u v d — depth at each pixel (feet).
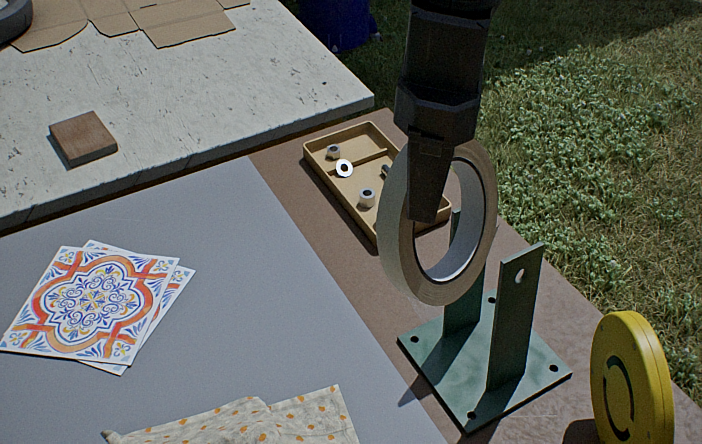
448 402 2.416
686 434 2.357
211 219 3.120
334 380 2.487
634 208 7.457
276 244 3.003
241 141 3.612
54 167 3.409
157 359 2.556
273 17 4.609
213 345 2.602
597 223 7.302
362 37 9.743
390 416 2.381
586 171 7.933
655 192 7.618
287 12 4.665
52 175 3.363
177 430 2.323
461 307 2.593
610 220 7.280
